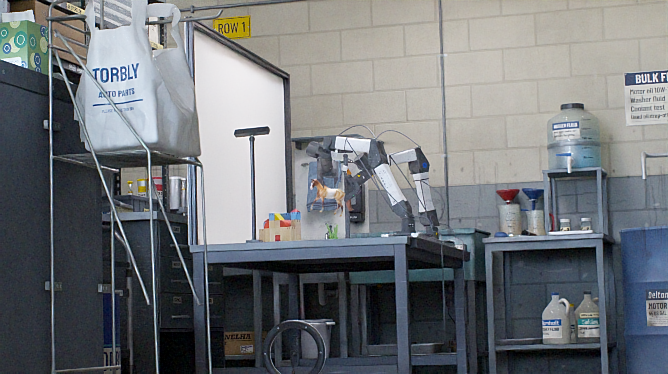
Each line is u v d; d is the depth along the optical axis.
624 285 8.146
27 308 3.330
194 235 6.370
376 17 9.148
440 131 8.975
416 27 9.071
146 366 6.477
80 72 6.539
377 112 9.094
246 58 7.332
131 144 3.415
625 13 8.719
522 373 8.711
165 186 7.465
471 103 8.936
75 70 6.491
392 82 9.084
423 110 9.014
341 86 9.174
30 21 3.457
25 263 3.332
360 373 6.150
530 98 8.836
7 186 3.271
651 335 7.937
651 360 7.938
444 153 8.929
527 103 8.839
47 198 3.453
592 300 8.134
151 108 3.408
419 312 8.915
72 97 3.455
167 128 3.472
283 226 6.929
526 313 8.735
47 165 3.462
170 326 6.599
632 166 8.634
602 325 7.974
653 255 7.966
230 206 6.960
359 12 9.182
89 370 3.557
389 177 6.698
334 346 9.048
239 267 6.874
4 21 3.528
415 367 8.896
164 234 6.588
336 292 9.054
